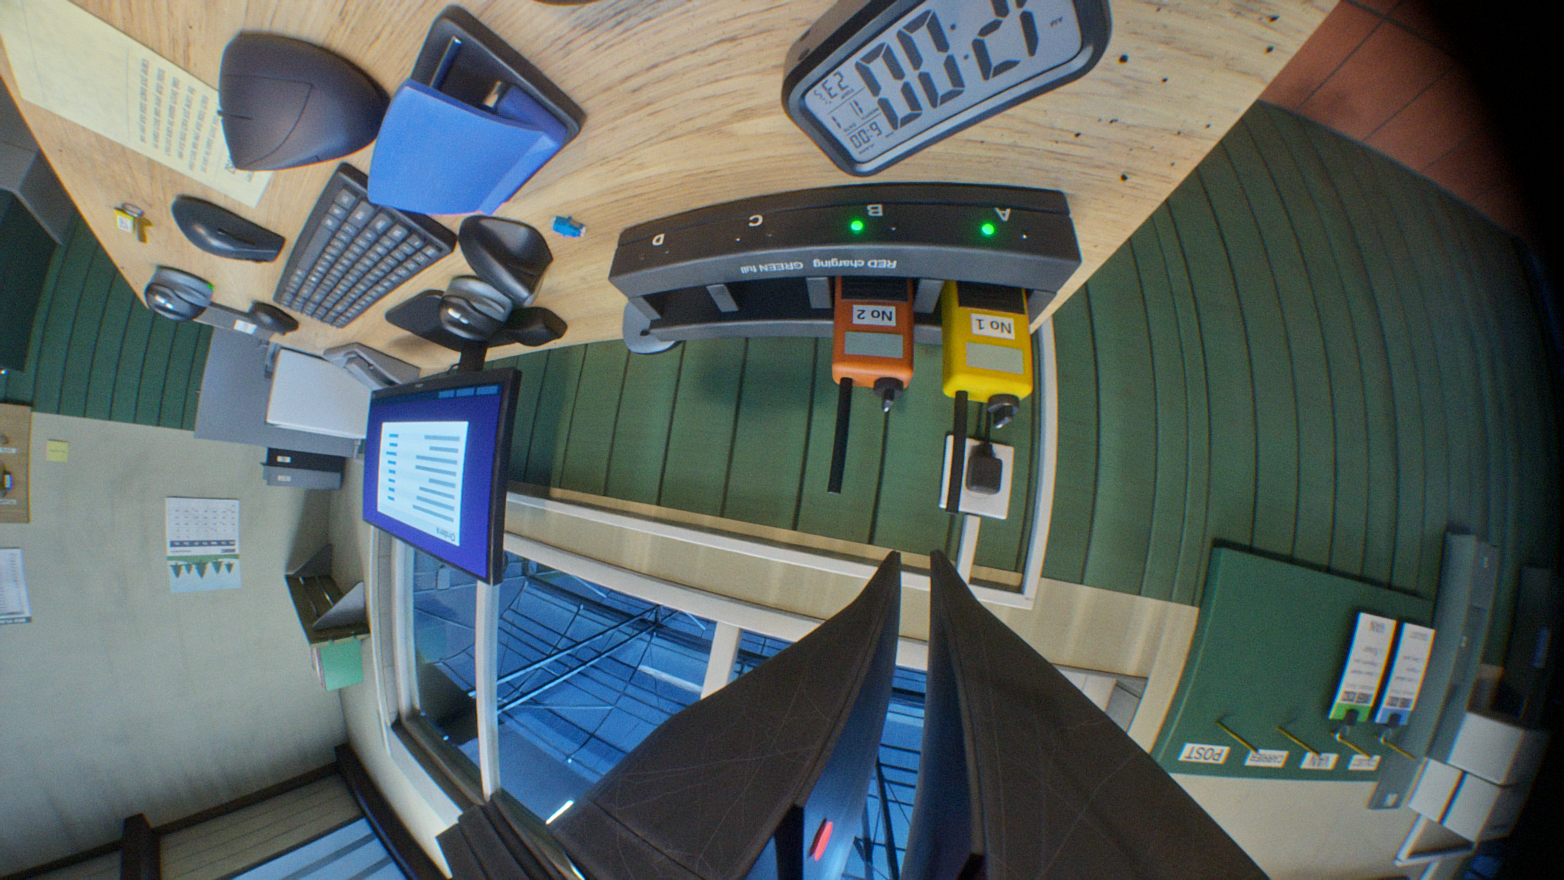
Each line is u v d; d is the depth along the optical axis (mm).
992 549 288
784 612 392
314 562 1207
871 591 56
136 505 519
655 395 477
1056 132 64
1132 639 195
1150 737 163
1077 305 224
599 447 517
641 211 225
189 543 723
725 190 191
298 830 879
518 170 151
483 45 77
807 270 197
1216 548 137
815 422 382
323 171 137
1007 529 281
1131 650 194
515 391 376
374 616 977
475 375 388
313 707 1244
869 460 355
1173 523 175
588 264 309
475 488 393
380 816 1066
